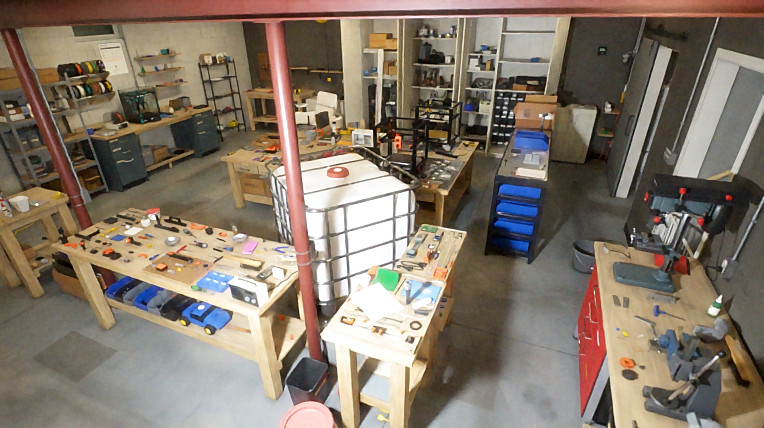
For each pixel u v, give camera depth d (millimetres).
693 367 1488
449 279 3141
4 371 2994
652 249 2263
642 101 4980
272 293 2419
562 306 3547
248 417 2628
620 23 5980
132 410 2685
